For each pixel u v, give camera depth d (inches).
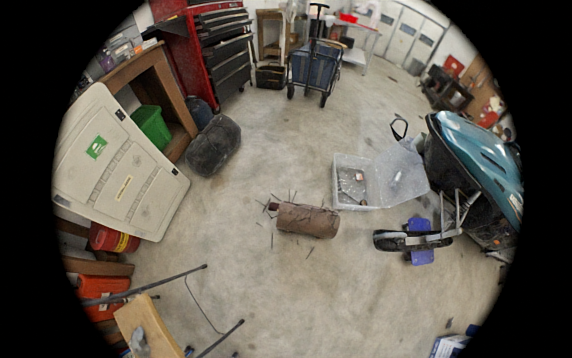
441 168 26.15
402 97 80.30
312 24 117.08
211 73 36.79
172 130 40.19
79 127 8.75
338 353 24.22
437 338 21.41
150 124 28.22
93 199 14.05
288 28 59.76
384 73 99.93
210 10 21.64
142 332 9.59
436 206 43.81
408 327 25.91
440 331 22.95
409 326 26.02
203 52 30.26
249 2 43.20
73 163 9.11
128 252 28.39
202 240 35.12
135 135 20.29
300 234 37.76
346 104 64.23
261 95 62.60
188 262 32.24
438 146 25.25
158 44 15.75
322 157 48.52
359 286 32.40
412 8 58.35
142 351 7.85
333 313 29.38
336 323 28.18
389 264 34.85
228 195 40.95
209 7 20.60
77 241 18.03
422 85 97.81
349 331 27.05
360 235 38.31
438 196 45.92
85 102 8.23
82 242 19.95
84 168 11.36
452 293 28.80
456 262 33.91
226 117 40.74
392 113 66.78
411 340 23.64
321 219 29.69
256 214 39.25
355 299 30.91
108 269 19.24
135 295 25.06
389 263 34.98
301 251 35.94
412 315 27.55
